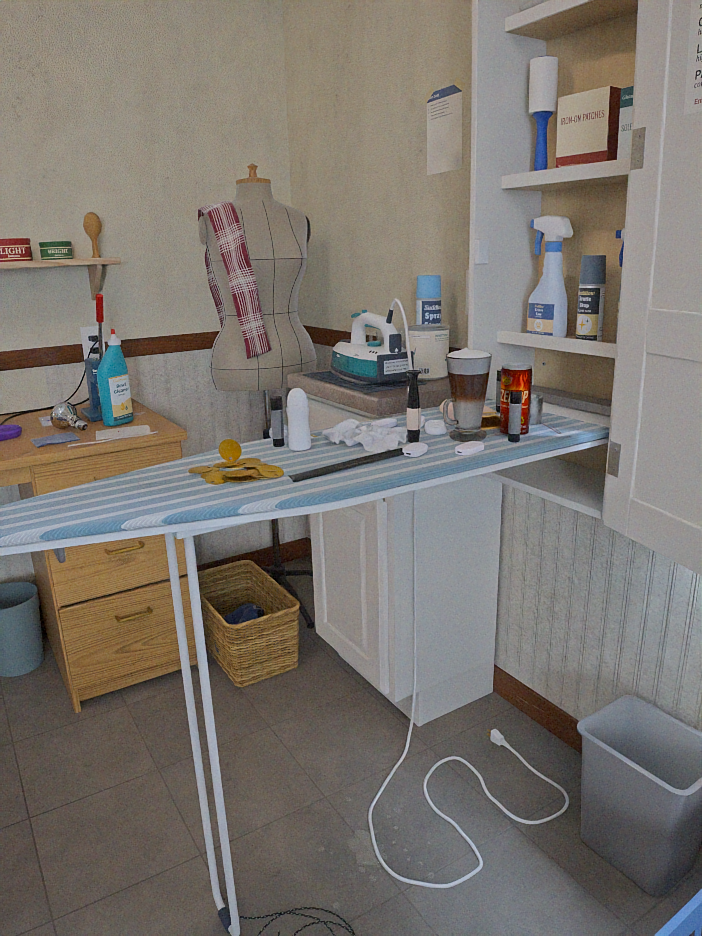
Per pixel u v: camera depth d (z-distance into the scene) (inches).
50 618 77.93
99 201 82.65
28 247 75.72
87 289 84.46
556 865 53.41
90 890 52.08
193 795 61.90
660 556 54.42
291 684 78.24
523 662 71.18
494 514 68.75
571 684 65.64
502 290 57.87
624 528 45.91
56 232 80.96
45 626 89.00
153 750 67.86
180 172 86.91
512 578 70.35
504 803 60.01
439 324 68.52
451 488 64.73
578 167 48.42
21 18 73.34
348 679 78.91
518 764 64.67
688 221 37.66
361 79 76.65
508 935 47.75
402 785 62.57
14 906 50.58
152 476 40.52
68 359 84.85
